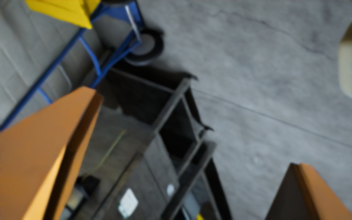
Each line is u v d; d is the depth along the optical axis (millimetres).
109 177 2963
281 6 2402
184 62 3146
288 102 2929
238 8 2555
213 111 3408
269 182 3764
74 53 3293
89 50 2743
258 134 3344
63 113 115
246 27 2631
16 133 99
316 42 2464
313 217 113
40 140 100
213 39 2837
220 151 3781
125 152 3022
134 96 3492
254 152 3545
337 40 2388
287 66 2700
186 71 3209
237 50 2806
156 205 3297
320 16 2330
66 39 3200
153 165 3117
